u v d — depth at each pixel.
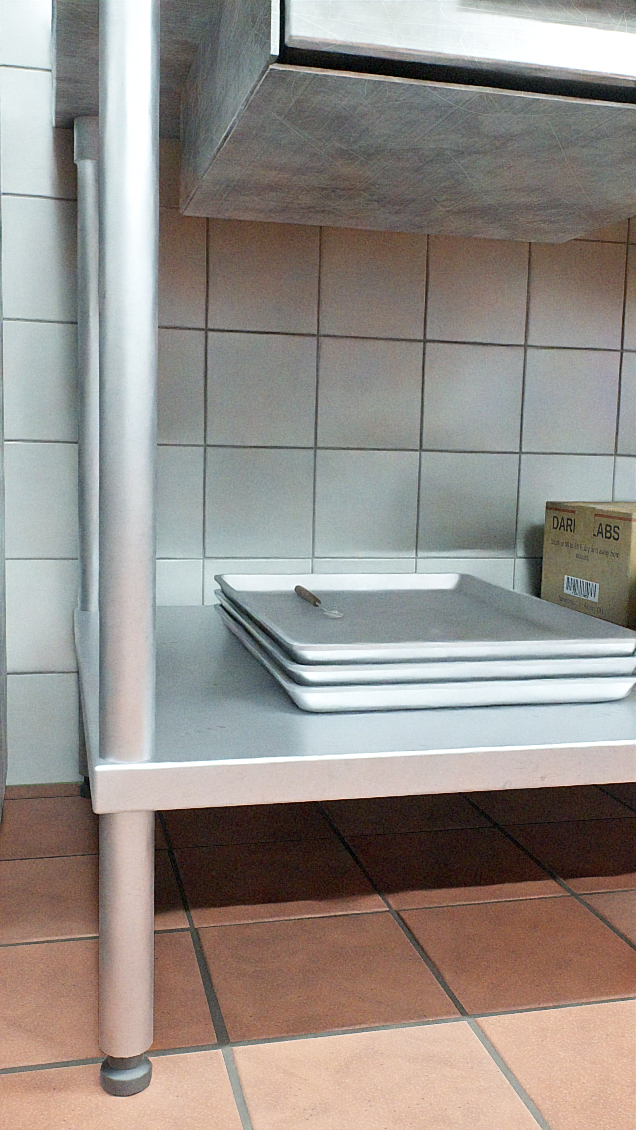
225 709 0.891
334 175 1.012
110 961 0.759
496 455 1.548
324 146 0.913
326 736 0.818
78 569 1.371
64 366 1.386
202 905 1.088
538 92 0.804
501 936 1.036
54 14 0.979
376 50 0.705
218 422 1.444
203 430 1.441
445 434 1.525
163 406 1.423
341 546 1.508
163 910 1.075
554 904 1.112
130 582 0.724
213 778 0.750
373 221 1.220
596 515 1.355
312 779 0.769
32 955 0.976
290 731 0.829
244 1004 0.901
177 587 1.458
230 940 1.014
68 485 1.406
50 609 1.420
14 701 1.424
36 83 1.335
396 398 1.500
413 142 0.894
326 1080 0.797
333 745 0.794
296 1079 0.797
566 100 0.777
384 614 1.176
